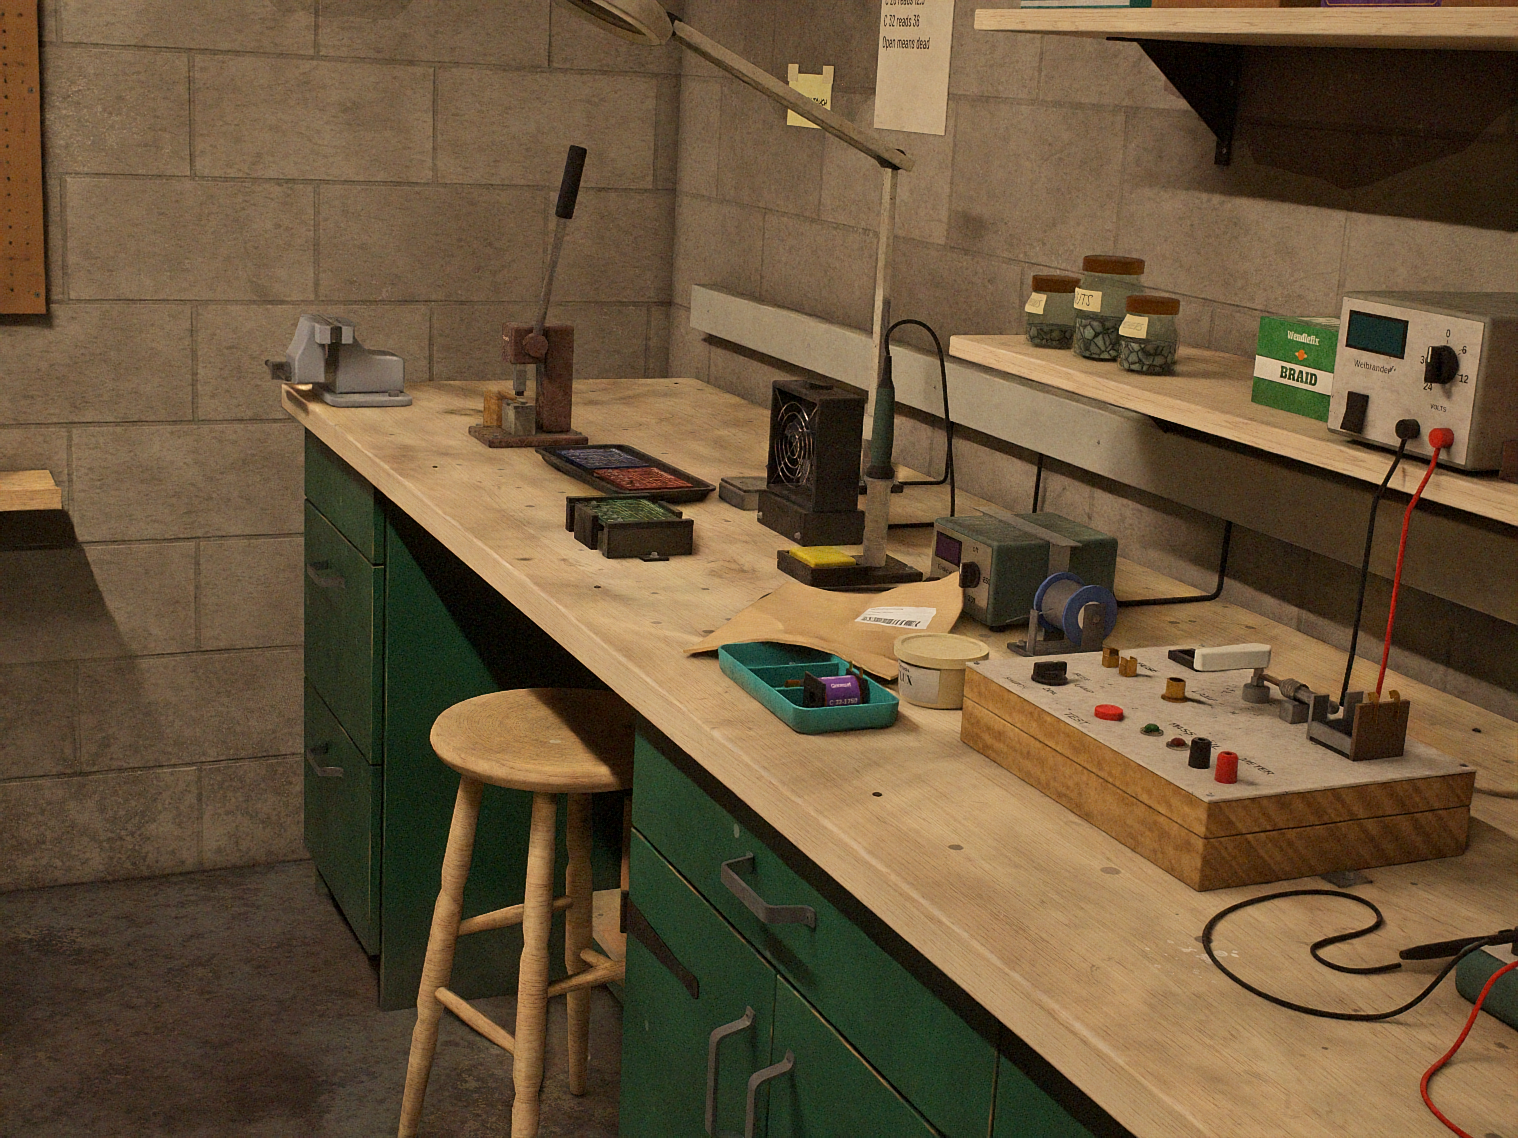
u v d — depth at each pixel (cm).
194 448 343.3
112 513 340.4
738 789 167.4
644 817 197.9
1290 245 212.9
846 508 240.2
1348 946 135.3
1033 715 161.7
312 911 348.0
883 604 211.5
